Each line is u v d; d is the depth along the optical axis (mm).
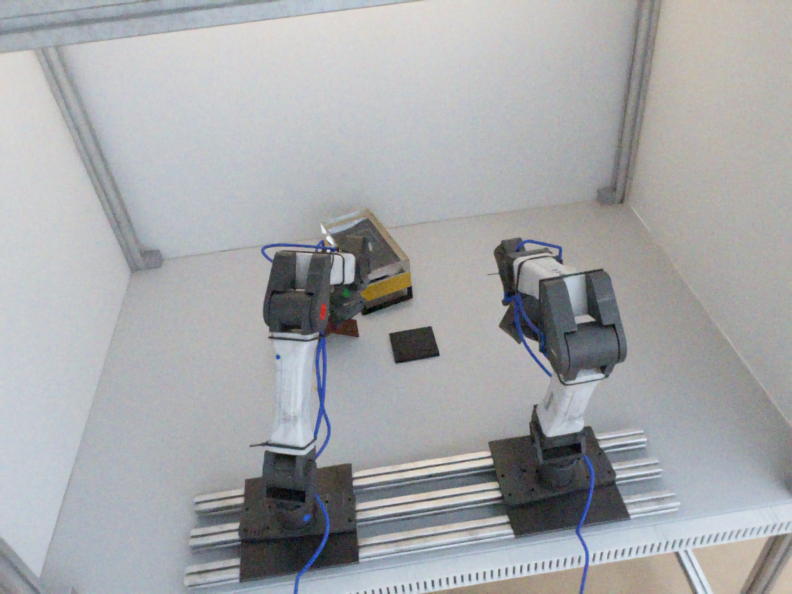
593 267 1664
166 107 1573
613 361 885
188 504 1237
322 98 1606
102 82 1517
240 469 1287
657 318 1508
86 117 1549
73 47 1462
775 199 1209
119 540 1192
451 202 1842
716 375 1368
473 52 1581
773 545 1312
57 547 1191
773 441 1237
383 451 1292
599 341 871
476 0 1506
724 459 1217
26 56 1379
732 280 1391
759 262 1286
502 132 1725
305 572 1115
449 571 1102
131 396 1457
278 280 1063
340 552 1100
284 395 1059
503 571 1112
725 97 1320
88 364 1460
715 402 1316
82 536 1204
